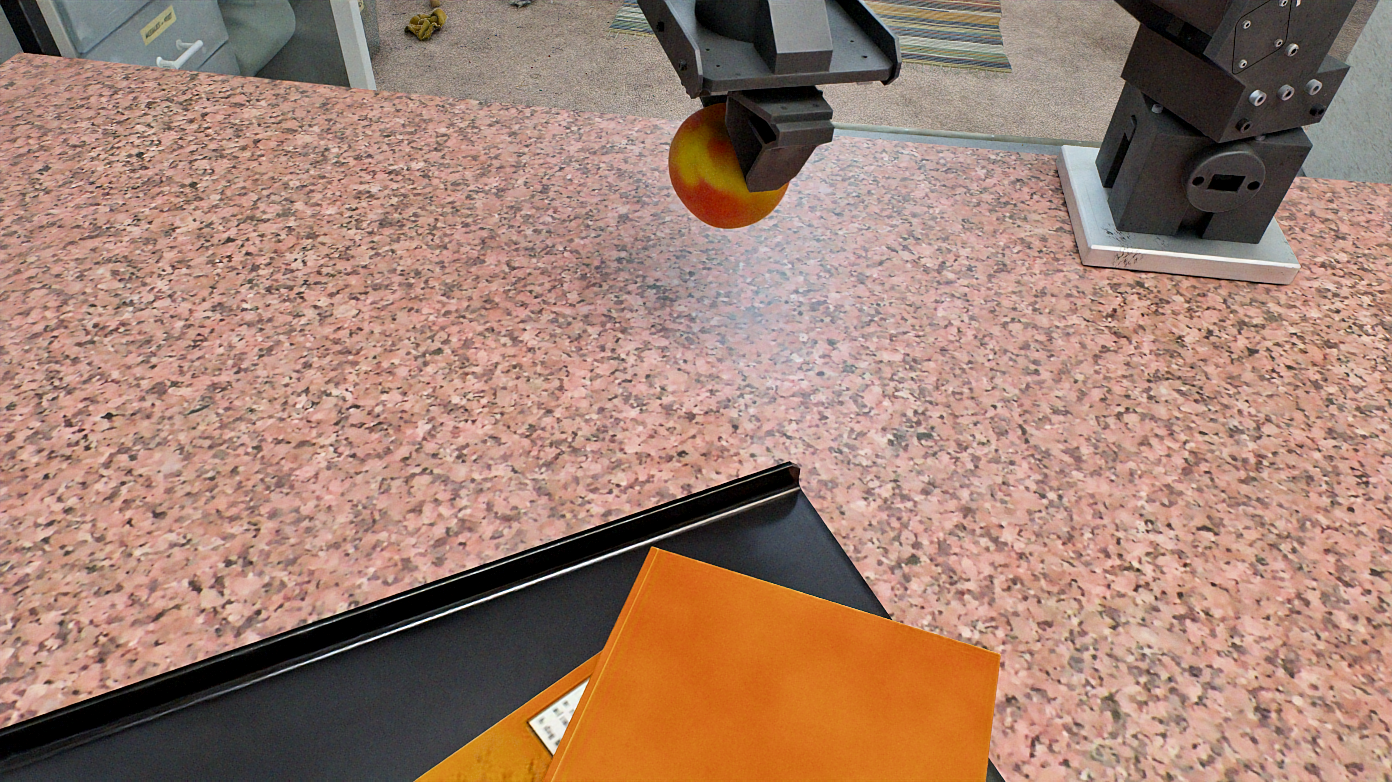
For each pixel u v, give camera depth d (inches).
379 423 18.91
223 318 20.99
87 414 18.84
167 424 18.72
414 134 26.82
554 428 18.97
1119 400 20.08
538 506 17.56
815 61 15.23
